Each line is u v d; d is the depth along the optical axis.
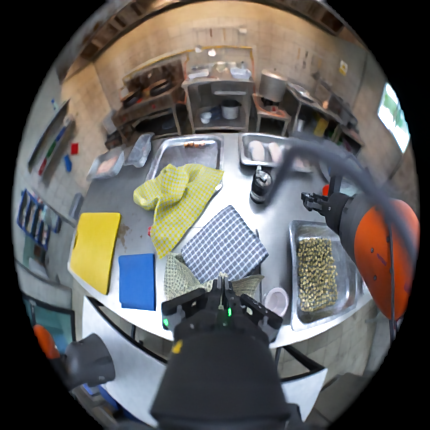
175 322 0.093
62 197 0.944
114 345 0.297
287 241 0.346
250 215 0.387
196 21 0.762
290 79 1.280
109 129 1.613
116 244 0.378
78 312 0.868
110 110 1.706
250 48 1.068
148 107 1.312
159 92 1.289
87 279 0.311
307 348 0.721
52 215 1.237
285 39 0.790
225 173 0.456
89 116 1.200
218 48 1.148
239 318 0.091
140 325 0.275
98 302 0.451
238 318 0.091
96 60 0.675
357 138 1.022
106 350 0.268
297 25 0.488
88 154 1.427
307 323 0.219
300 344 0.761
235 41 1.028
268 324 0.099
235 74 1.054
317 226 0.314
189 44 1.080
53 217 1.276
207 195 0.406
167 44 1.024
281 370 0.684
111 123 1.562
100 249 0.361
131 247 0.372
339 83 0.876
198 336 0.056
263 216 0.383
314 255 0.310
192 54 1.225
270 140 0.489
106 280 0.315
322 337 0.722
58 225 1.573
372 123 0.626
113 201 0.458
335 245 0.317
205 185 0.415
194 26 0.832
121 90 1.477
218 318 0.100
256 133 0.484
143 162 0.498
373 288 0.053
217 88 1.198
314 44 0.610
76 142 1.070
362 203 0.102
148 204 0.378
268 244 0.349
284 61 1.104
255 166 0.462
